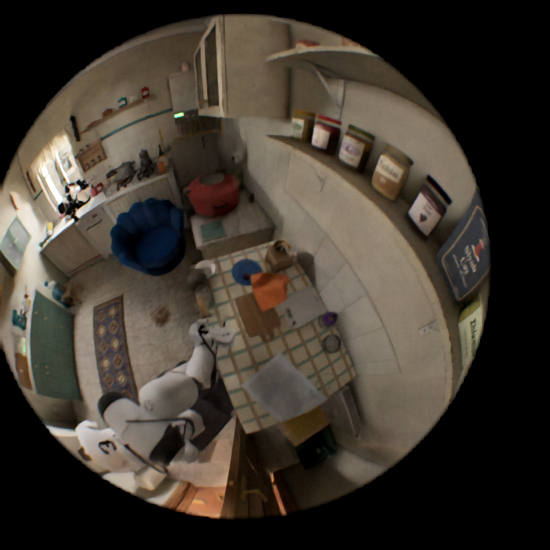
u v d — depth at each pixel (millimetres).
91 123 618
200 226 1063
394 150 129
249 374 592
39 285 888
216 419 551
